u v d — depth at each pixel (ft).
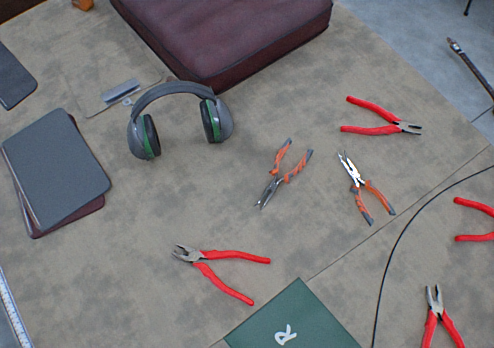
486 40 7.679
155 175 3.257
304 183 3.205
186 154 3.337
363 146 3.343
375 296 2.807
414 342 2.654
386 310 2.760
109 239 3.025
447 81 7.194
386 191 3.162
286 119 3.470
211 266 2.928
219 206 3.132
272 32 3.462
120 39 3.917
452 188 3.161
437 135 3.382
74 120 3.482
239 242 3.004
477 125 6.764
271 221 3.072
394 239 2.989
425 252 2.937
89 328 2.733
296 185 3.199
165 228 3.060
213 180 3.229
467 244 2.953
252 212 3.106
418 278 2.853
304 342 2.679
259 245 2.992
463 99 7.012
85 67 3.768
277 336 2.701
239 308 2.793
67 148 3.328
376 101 3.543
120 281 2.884
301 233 3.026
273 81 3.652
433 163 3.264
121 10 3.932
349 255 2.944
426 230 3.012
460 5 8.137
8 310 2.774
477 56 7.478
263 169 3.265
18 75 3.747
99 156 3.344
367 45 3.839
